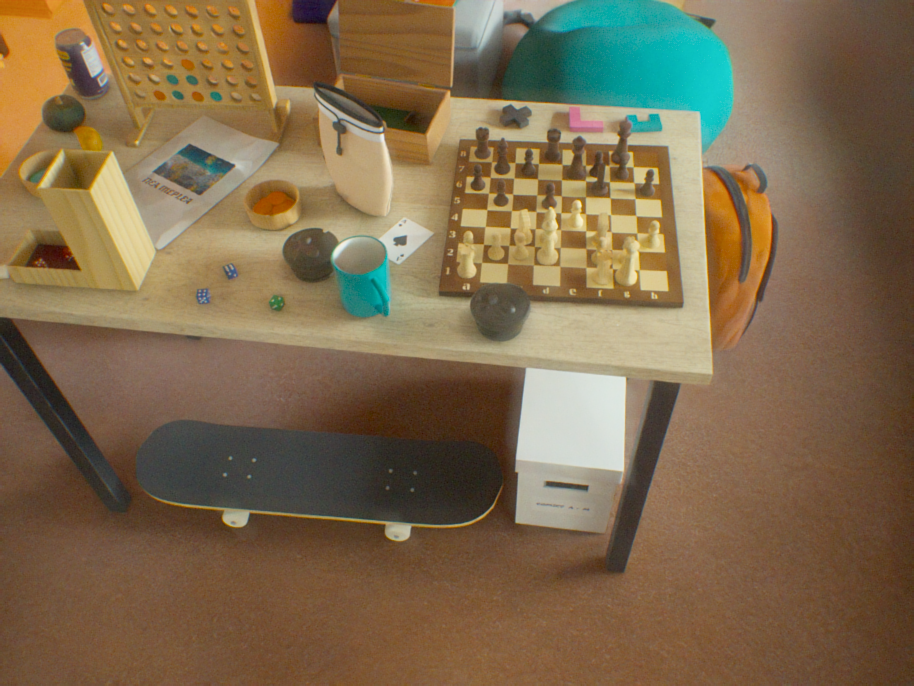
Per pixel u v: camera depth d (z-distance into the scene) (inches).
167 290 51.52
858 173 100.55
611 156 57.06
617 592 69.38
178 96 59.01
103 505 75.69
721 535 72.28
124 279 50.84
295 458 74.07
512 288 48.46
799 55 115.77
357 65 60.43
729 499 74.38
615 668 65.62
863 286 89.47
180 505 71.49
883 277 90.19
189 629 68.48
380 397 82.18
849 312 87.30
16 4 125.46
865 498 74.14
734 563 70.71
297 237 51.25
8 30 124.71
